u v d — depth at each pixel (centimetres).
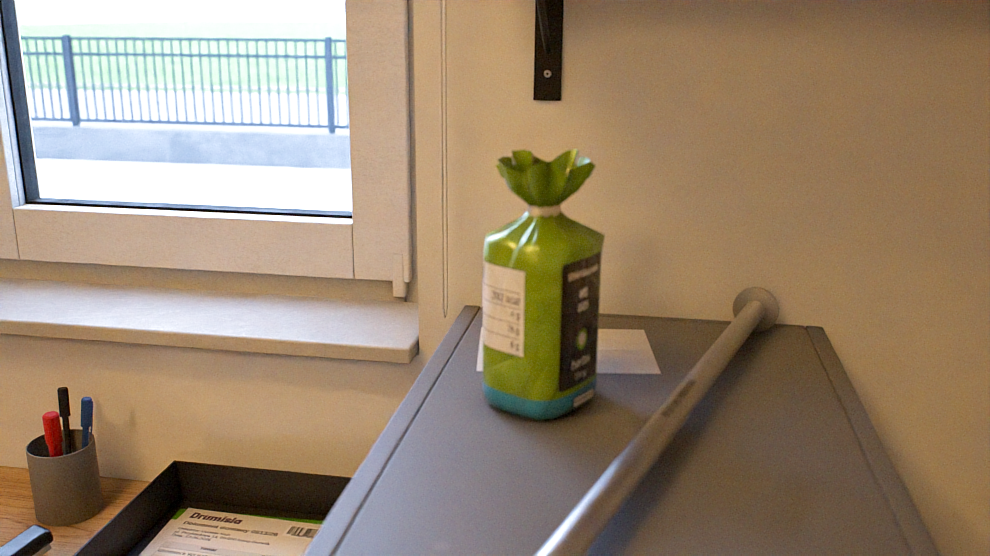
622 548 59.0
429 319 109.4
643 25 95.9
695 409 79.8
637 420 77.6
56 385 121.1
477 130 102.0
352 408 114.5
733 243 100.7
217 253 127.1
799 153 96.8
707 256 101.6
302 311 119.7
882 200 96.8
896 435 103.7
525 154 77.9
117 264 130.3
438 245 106.5
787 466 69.9
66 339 118.8
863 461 70.7
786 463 70.3
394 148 118.6
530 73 99.2
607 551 58.7
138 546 107.0
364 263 123.8
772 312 97.9
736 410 79.7
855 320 100.8
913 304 99.3
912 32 91.7
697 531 61.0
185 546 106.8
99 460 123.4
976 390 100.7
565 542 53.5
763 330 98.9
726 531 61.0
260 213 127.7
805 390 84.0
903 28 91.7
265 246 125.6
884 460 70.9
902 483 67.4
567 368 76.2
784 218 99.0
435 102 101.9
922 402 102.1
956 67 91.9
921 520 62.4
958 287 97.9
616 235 102.7
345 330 112.8
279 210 128.4
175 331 112.0
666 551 58.7
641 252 102.7
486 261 76.0
